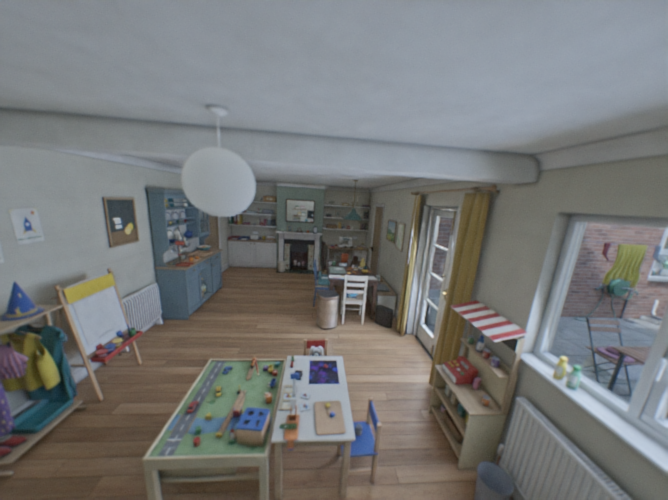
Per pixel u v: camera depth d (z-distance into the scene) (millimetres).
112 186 3052
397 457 2114
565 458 1425
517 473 1745
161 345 3424
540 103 929
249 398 2059
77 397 2503
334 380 2183
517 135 1333
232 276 6479
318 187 6928
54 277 2416
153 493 1596
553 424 1601
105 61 824
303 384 2115
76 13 601
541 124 1146
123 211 3227
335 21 572
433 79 804
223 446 1655
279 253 7236
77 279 2652
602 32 553
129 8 573
